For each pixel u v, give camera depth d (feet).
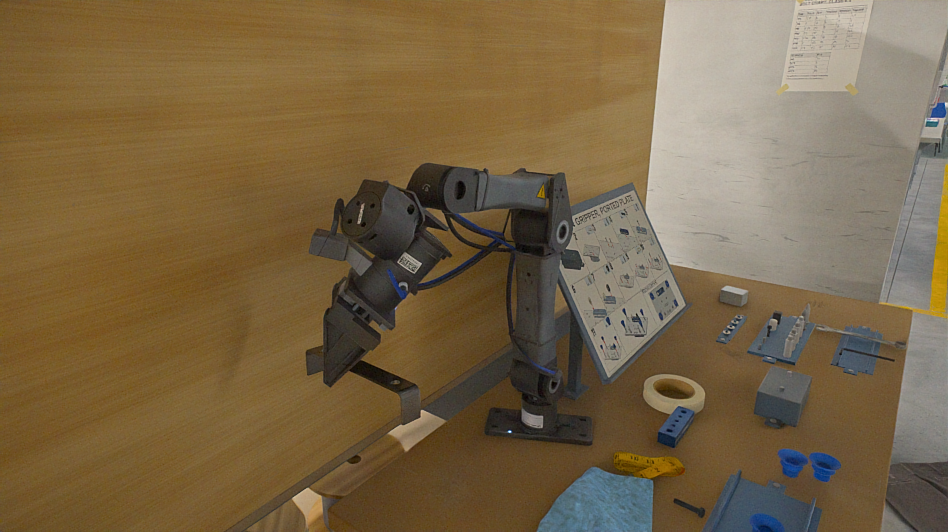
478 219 3.737
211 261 2.337
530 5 3.745
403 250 2.127
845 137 6.405
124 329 2.126
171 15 2.055
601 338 3.564
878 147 6.257
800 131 6.640
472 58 3.385
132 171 2.046
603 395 3.786
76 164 1.913
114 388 2.140
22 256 1.848
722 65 6.943
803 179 6.746
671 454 3.219
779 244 7.080
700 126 7.269
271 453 2.764
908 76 5.967
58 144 1.865
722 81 6.988
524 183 2.648
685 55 7.162
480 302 3.939
